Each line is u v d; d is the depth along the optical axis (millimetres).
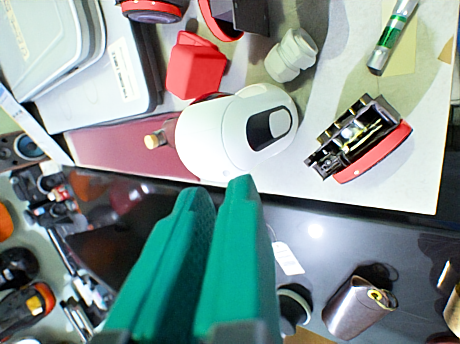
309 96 223
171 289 63
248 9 183
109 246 577
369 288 247
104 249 558
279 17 211
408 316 256
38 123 722
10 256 1472
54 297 1701
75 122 510
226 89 278
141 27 304
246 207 81
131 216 651
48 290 1667
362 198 228
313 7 191
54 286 1806
